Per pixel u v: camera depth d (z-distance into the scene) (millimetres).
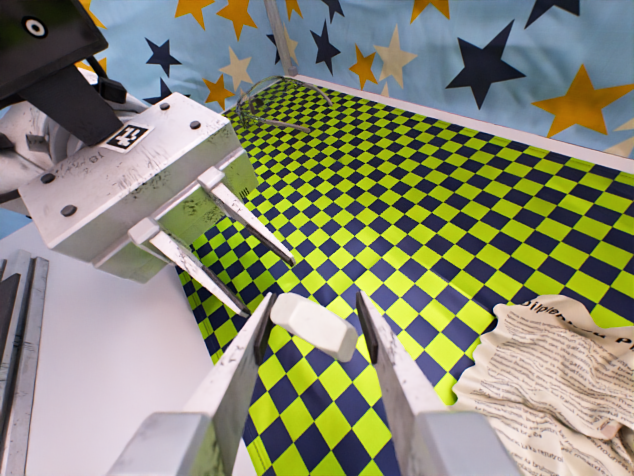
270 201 328
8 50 91
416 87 366
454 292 201
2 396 219
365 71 423
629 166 231
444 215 248
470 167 278
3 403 221
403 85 382
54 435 212
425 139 326
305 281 241
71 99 113
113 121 128
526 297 186
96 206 103
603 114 231
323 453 161
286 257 104
